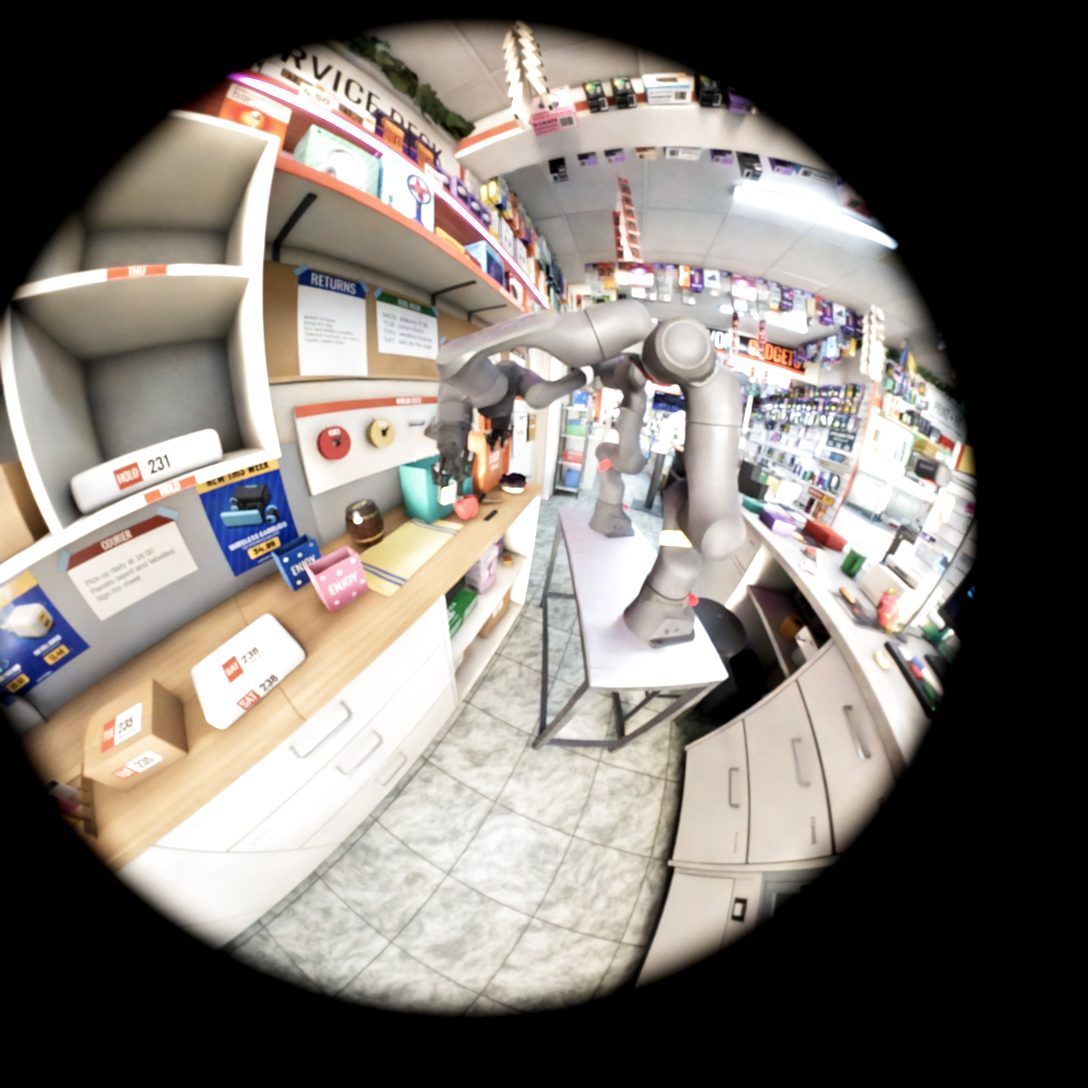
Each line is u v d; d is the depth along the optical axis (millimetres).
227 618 358
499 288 674
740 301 926
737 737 331
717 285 936
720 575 850
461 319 877
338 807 317
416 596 469
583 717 844
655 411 5838
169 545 283
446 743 784
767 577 583
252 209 105
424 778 640
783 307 644
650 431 6222
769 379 1642
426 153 260
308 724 259
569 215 899
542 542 2261
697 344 204
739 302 937
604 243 1131
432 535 685
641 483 3986
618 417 786
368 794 423
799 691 211
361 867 284
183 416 266
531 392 638
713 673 343
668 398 4757
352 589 446
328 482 603
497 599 989
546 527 2527
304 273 344
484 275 583
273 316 342
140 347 145
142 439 206
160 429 233
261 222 117
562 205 813
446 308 796
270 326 348
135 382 164
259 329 196
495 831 448
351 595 447
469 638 811
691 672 365
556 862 313
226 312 201
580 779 592
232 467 227
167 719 125
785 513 727
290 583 446
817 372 1093
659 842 270
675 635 455
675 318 210
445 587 512
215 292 145
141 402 186
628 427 757
